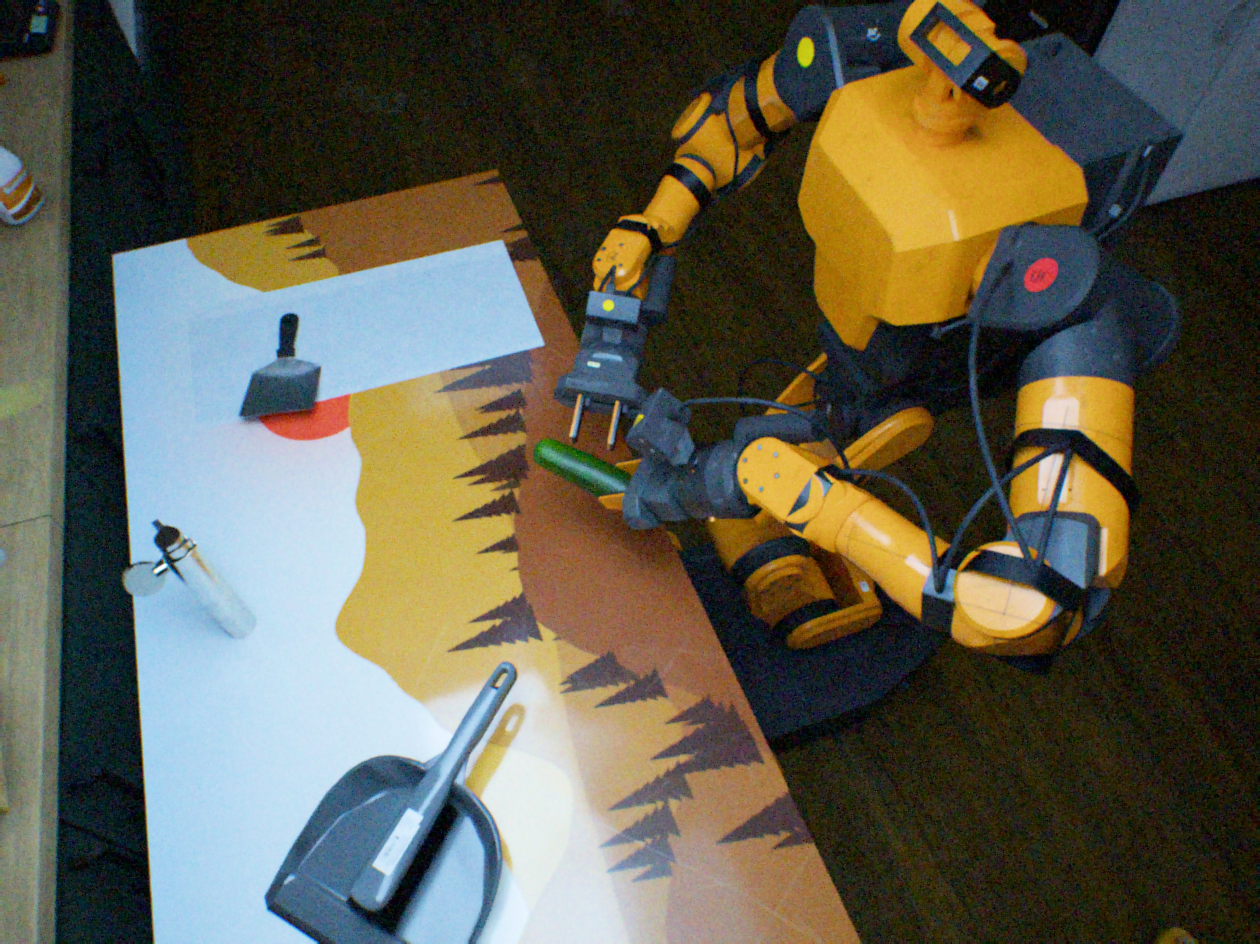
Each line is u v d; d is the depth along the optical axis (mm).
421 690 1073
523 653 1101
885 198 839
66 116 1643
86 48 1989
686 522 2169
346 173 2958
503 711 1058
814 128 3117
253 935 919
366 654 1100
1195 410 2382
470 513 1220
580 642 1110
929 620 740
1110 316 716
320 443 1289
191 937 918
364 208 1596
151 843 971
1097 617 719
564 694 1071
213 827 981
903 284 853
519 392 1347
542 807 994
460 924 923
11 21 1747
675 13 3566
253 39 3439
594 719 1053
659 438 903
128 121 2184
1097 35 2844
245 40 3435
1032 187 796
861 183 862
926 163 821
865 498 812
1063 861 1723
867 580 1710
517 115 3154
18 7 1778
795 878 953
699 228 2804
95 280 1608
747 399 853
